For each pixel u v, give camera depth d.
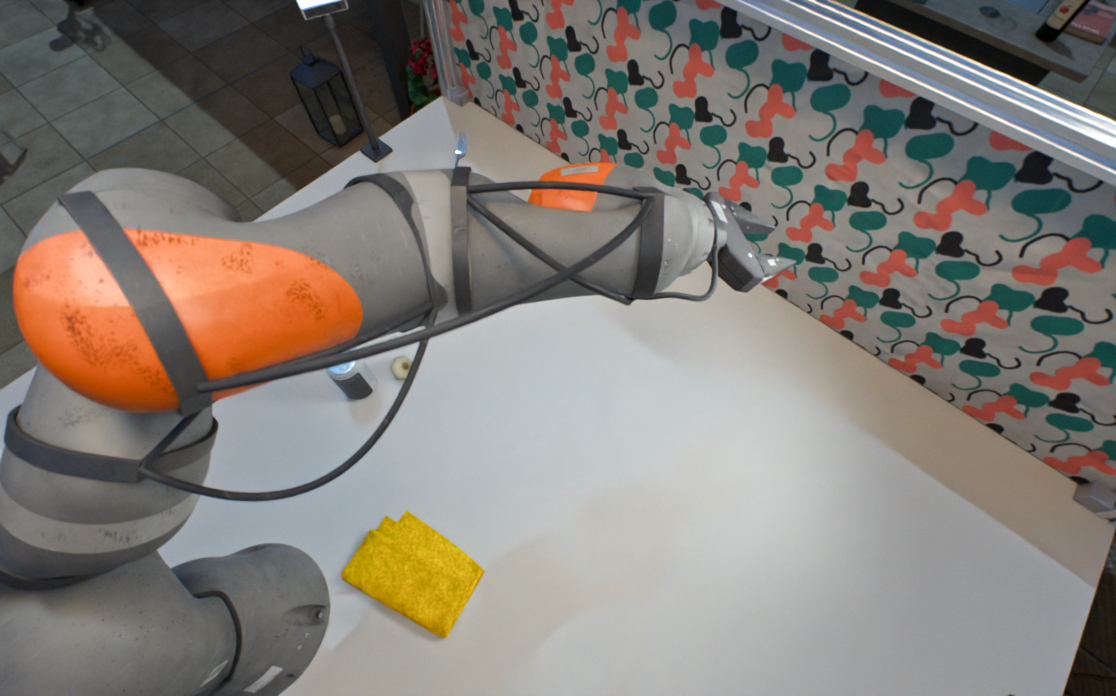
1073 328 0.792
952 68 0.649
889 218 0.867
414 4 3.181
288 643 0.764
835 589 0.885
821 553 0.911
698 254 0.563
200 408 0.330
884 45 0.671
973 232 0.794
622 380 1.057
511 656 0.828
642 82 1.013
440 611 0.837
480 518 0.925
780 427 1.018
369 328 0.392
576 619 0.855
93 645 0.461
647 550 0.907
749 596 0.877
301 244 0.340
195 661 0.545
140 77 2.808
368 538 0.893
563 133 1.274
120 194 0.326
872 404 1.046
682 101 0.981
